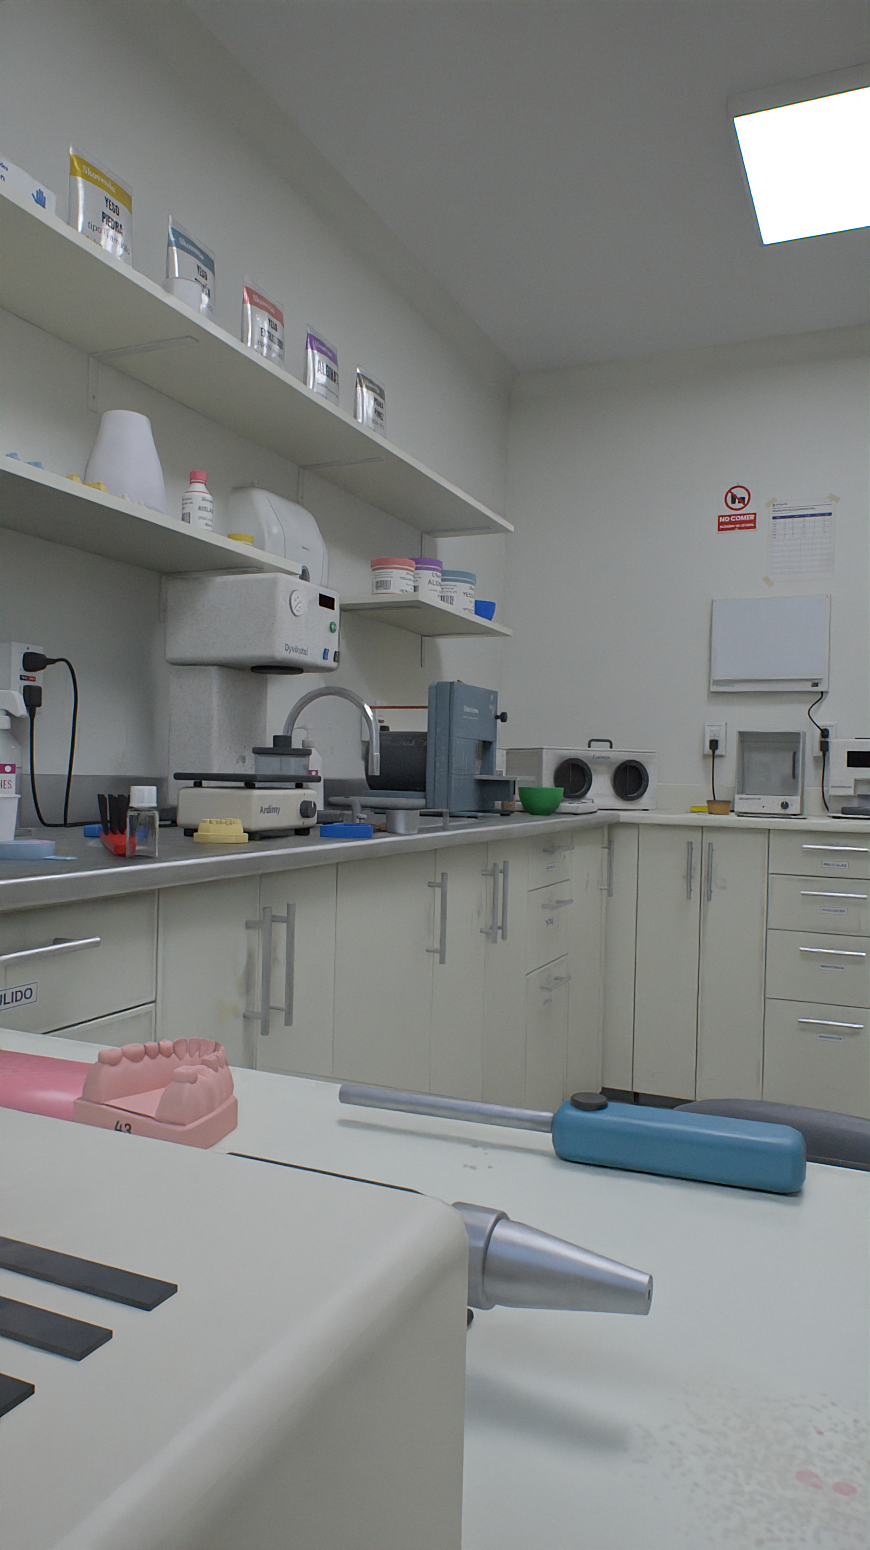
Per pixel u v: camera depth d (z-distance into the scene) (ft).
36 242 4.893
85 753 6.276
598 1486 0.764
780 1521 0.732
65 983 3.576
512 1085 7.881
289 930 4.694
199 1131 1.397
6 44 5.597
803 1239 1.184
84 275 5.212
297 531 7.723
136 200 6.568
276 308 7.101
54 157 5.930
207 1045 1.558
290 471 8.298
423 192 8.665
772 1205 1.276
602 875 10.177
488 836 6.960
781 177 8.087
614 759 10.963
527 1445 0.808
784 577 11.478
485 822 7.620
